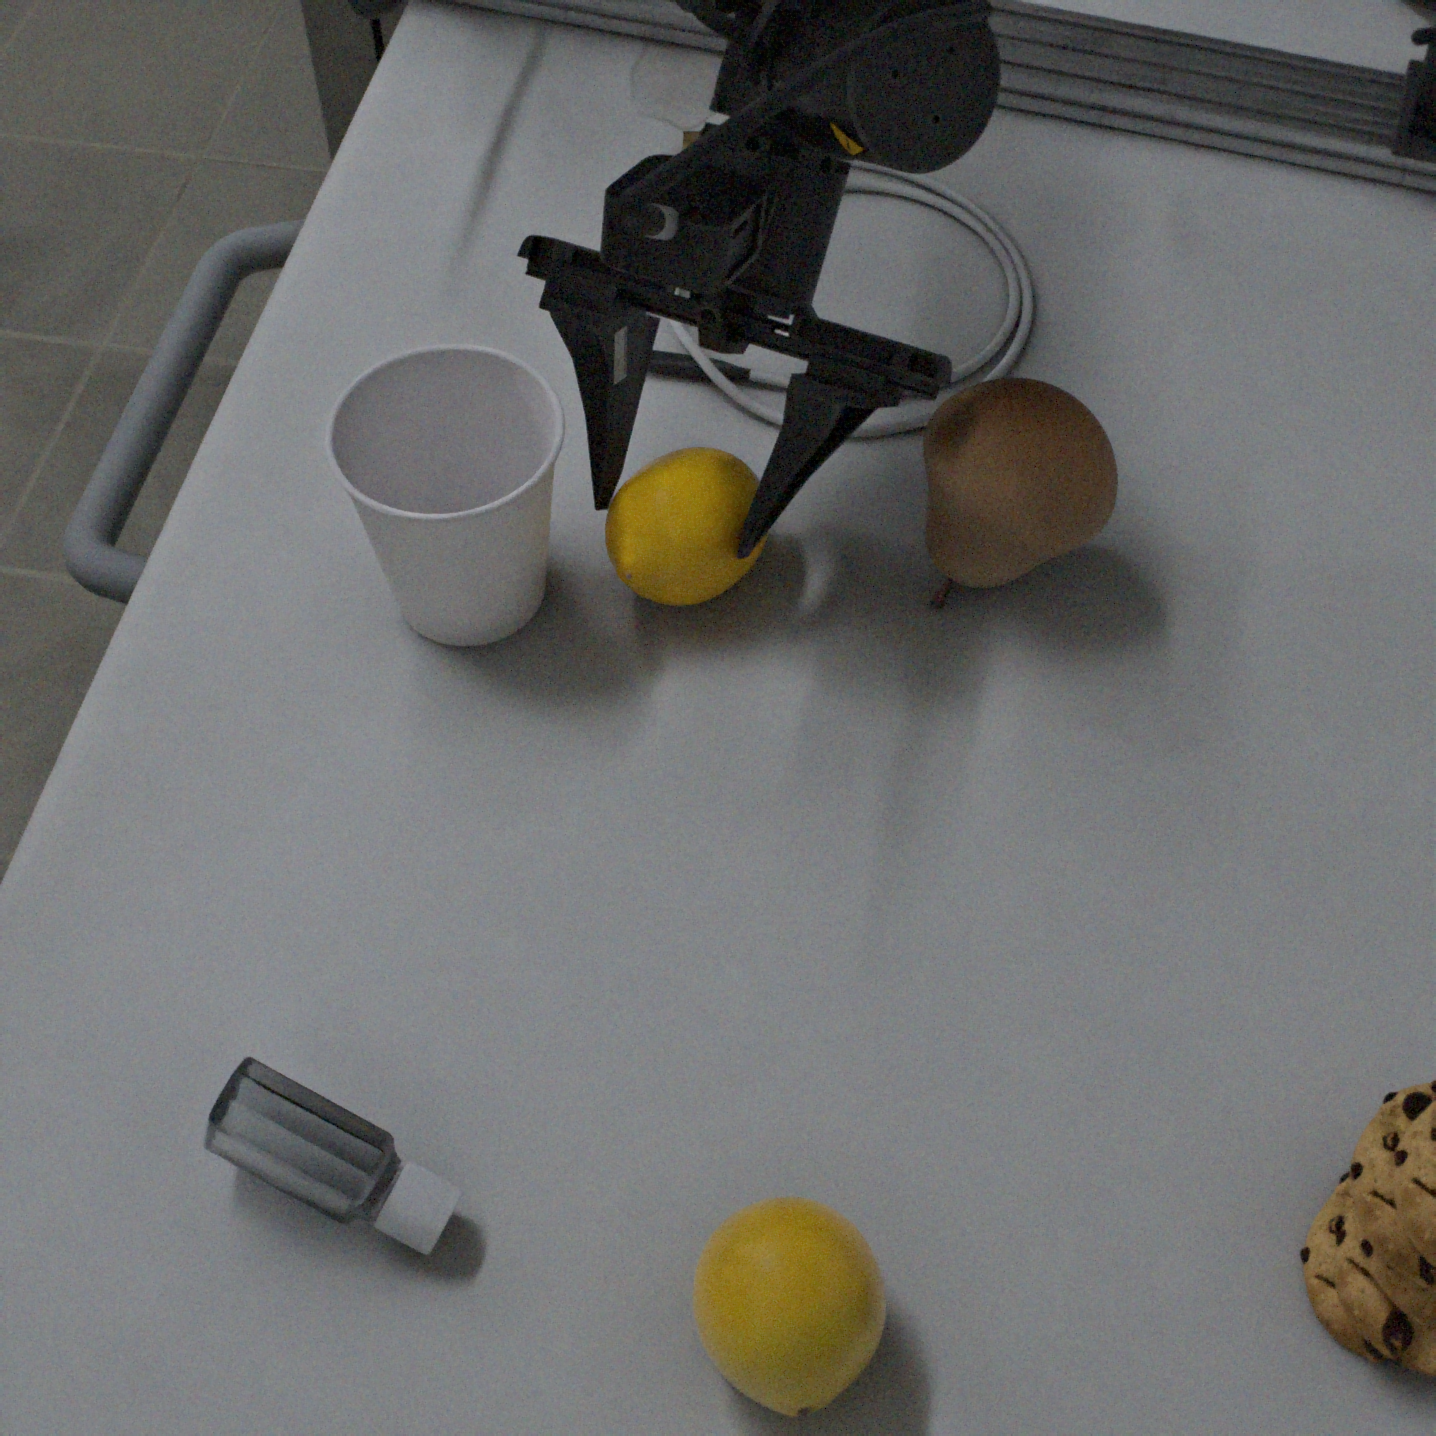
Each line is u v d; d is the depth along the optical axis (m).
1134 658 0.840
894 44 0.682
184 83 2.417
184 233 2.267
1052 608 0.855
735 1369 0.639
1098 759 0.812
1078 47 1.035
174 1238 0.705
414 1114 0.731
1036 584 0.863
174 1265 0.700
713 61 1.063
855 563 0.871
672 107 1.042
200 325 0.990
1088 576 0.865
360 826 0.800
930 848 0.790
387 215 0.999
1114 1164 0.716
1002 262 0.969
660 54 1.067
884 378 0.783
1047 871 0.784
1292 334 0.945
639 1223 0.706
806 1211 0.651
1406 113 0.993
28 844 0.799
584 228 0.991
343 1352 0.682
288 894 0.783
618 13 1.070
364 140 1.031
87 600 1.973
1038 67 1.027
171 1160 0.722
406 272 0.976
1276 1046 0.740
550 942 0.769
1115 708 0.826
